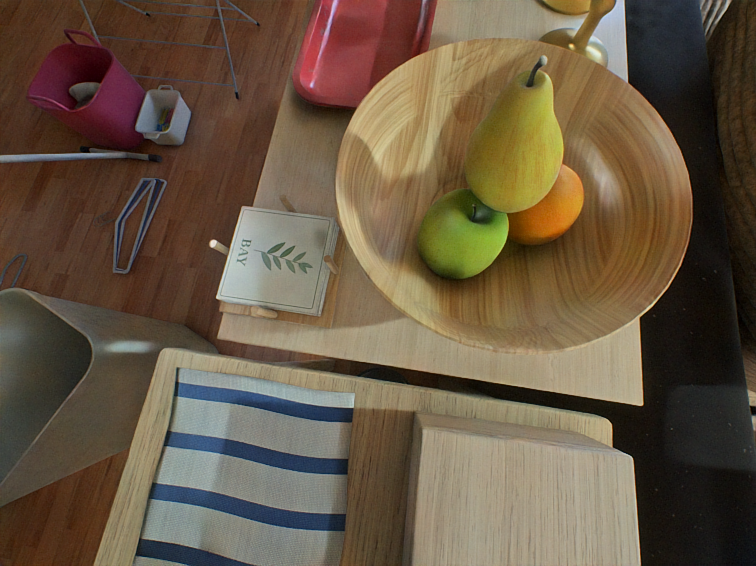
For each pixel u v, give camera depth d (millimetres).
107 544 291
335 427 309
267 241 283
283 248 281
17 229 1200
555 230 250
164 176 1237
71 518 952
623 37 368
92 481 976
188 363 330
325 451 304
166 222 1188
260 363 328
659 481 304
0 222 1209
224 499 297
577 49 341
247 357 1054
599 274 258
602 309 228
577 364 280
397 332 292
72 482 977
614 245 263
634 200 260
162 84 1350
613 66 358
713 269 349
